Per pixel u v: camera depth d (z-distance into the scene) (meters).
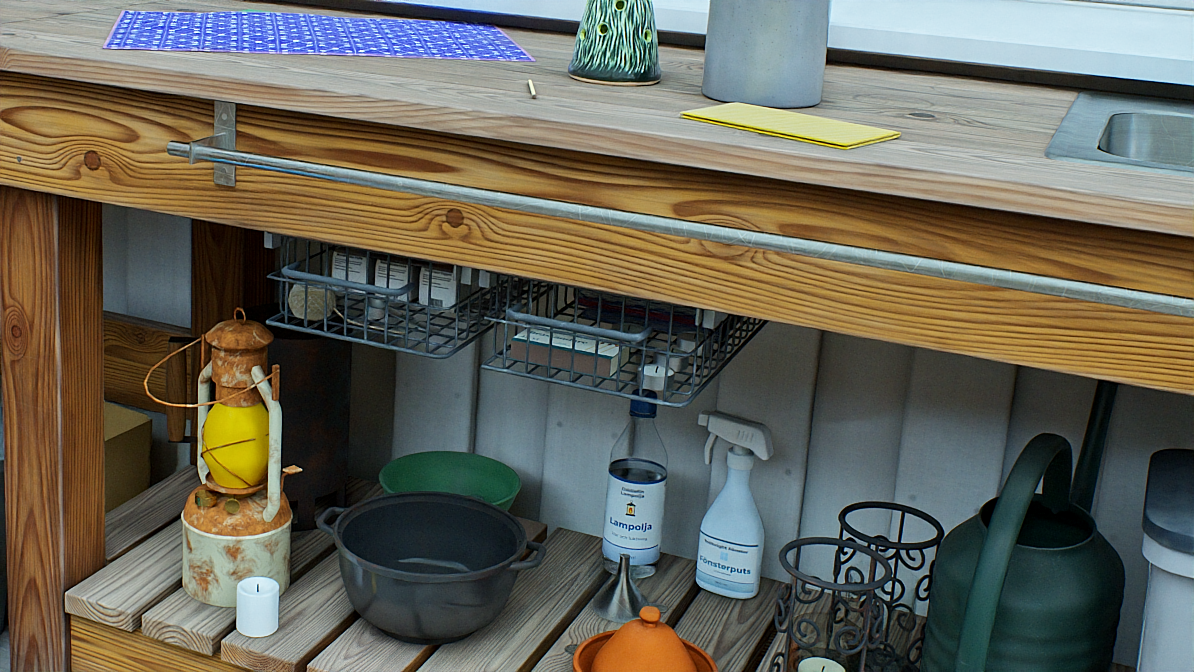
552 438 2.261
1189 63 1.735
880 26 1.870
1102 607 1.593
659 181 1.492
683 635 1.942
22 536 1.992
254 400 1.936
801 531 2.152
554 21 2.121
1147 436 1.909
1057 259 1.352
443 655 1.869
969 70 1.905
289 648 1.868
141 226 2.495
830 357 2.081
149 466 2.470
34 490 1.966
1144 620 1.481
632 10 1.690
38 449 1.948
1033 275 1.307
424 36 1.960
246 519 1.934
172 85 1.672
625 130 1.465
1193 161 1.682
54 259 1.870
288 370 2.106
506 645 1.898
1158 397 1.894
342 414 2.171
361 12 2.198
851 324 1.442
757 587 2.042
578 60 1.717
